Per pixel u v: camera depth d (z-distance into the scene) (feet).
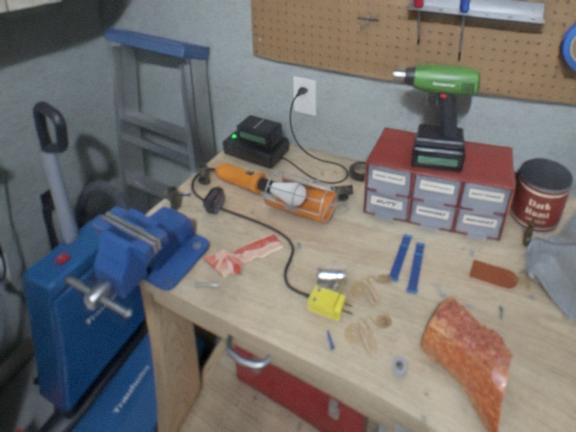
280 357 1.680
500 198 2.312
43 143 2.765
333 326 1.777
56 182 2.862
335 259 2.245
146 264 1.952
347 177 3.143
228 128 3.899
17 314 3.574
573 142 2.716
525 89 2.695
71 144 3.935
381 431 2.640
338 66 3.193
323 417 2.657
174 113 4.169
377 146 2.792
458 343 1.549
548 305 1.883
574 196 2.792
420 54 2.919
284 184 2.702
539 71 2.634
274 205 2.596
